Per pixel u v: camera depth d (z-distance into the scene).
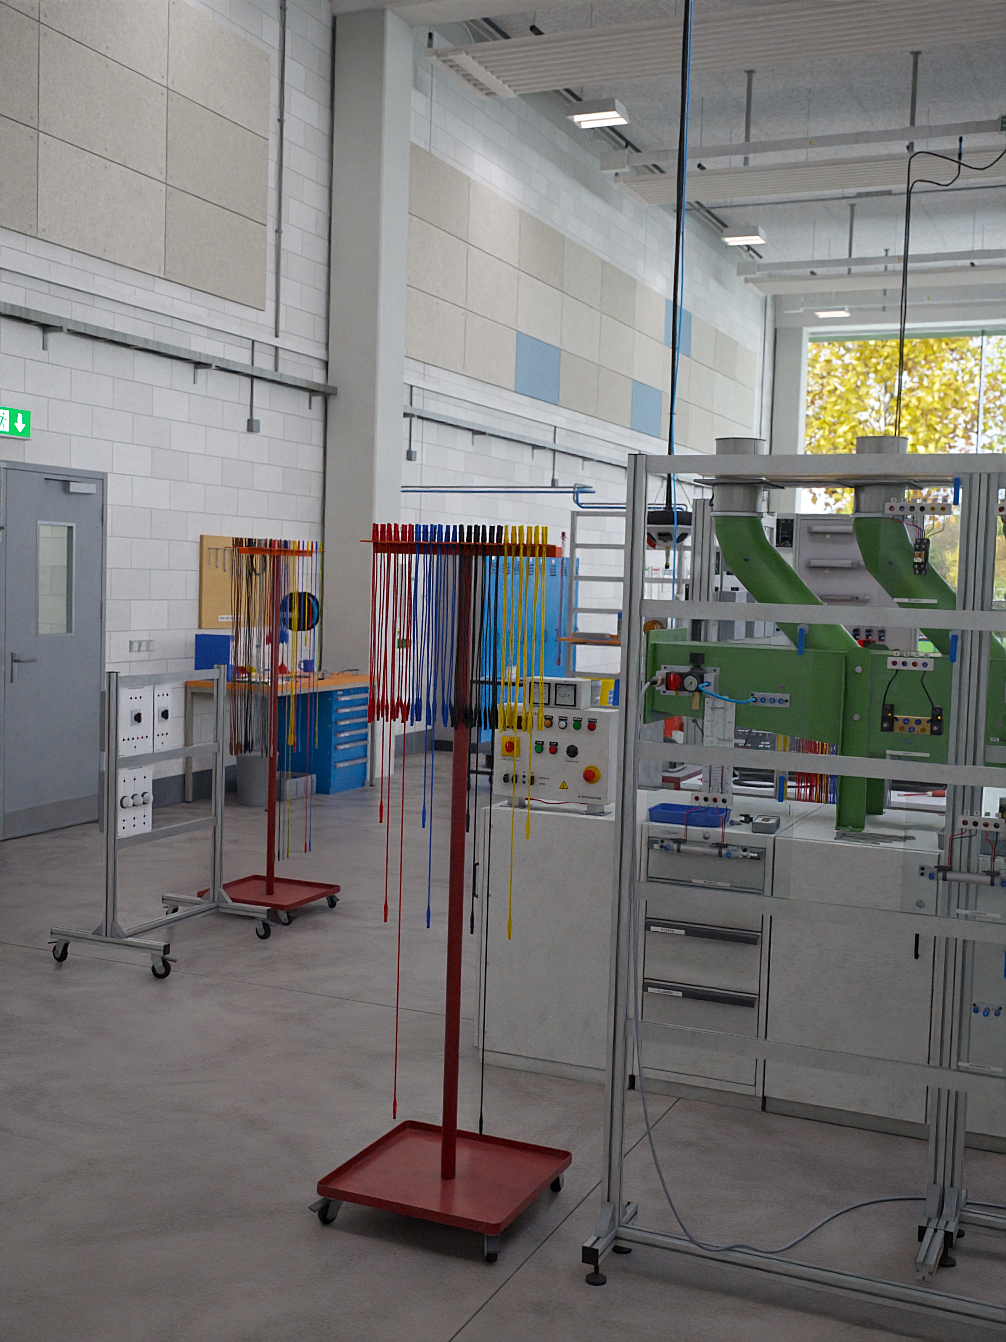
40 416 8.709
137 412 9.529
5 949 6.199
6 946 6.248
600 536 17.573
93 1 8.881
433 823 9.670
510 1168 3.862
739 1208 3.845
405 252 11.698
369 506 11.481
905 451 4.701
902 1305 3.208
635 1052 4.699
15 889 7.343
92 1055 4.892
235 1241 3.569
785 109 15.813
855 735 4.650
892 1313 3.312
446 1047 3.760
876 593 10.175
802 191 16.080
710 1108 4.572
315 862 8.254
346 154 11.414
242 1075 4.742
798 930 4.466
